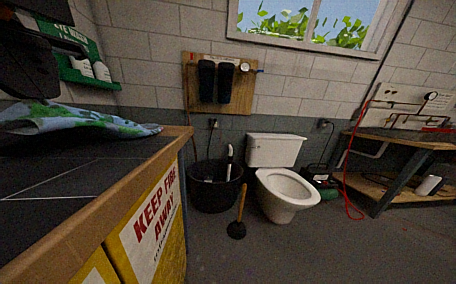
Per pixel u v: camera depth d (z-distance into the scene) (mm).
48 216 64
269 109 1138
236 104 1068
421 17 992
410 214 1133
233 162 1216
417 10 969
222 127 1151
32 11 109
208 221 940
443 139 884
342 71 1084
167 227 327
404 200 1044
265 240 824
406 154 1606
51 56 161
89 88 753
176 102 1017
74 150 155
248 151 1132
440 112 1366
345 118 1277
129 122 282
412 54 1101
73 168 112
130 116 1016
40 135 158
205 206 970
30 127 123
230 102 1055
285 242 818
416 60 1127
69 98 649
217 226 904
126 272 167
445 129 1150
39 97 153
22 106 142
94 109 789
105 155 145
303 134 1291
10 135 124
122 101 966
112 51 840
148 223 223
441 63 1168
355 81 1134
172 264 387
